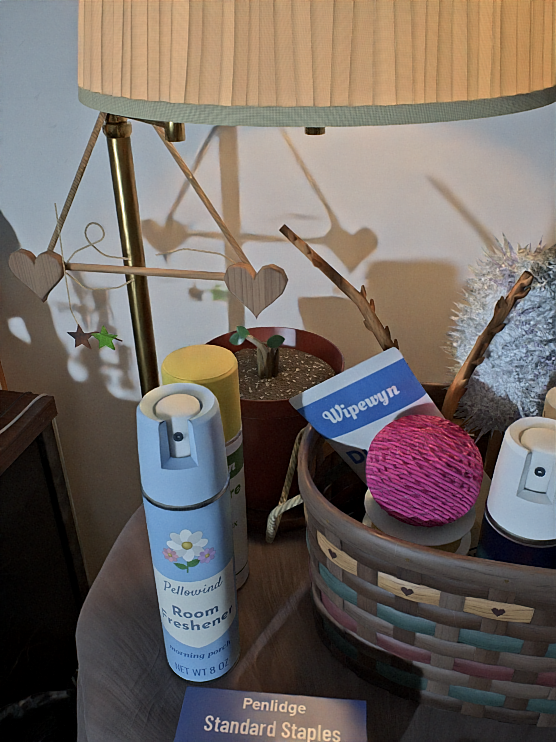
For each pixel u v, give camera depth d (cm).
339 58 34.0
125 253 66.9
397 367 47.8
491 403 52.6
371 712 49.7
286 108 34.7
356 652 50.9
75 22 75.3
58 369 101.3
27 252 67.6
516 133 70.6
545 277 48.4
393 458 44.2
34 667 100.4
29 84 80.2
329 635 52.9
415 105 35.0
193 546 44.4
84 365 99.8
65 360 100.1
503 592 41.2
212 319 90.6
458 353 54.4
